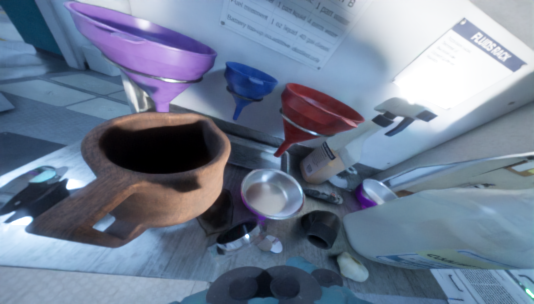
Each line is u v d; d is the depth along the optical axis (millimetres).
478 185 2052
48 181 177
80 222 78
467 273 1198
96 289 668
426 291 287
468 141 358
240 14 230
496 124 330
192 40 252
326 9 219
